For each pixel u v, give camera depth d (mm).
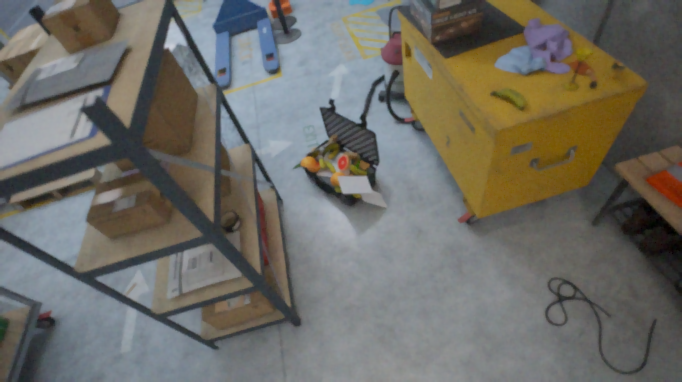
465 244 1949
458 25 1622
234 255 1215
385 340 1728
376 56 3288
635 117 1751
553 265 1776
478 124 1421
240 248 1548
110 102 887
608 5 1712
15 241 935
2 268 2608
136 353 1960
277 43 3856
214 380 1781
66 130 841
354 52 3412
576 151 1485
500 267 1829
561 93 1307
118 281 2301
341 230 2179
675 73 1485
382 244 2059
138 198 1087
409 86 2263
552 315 1636
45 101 977
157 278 1542
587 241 1813
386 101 2583
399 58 2482
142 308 1364
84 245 1178
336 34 3706
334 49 3525
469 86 1440
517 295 1725
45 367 2023
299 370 1726
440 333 1694
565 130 1359
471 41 1623
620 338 1520
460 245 1952
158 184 891
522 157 1434
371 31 3592
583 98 1269
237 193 1760
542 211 1972
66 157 775
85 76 943
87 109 697
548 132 1346
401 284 1886
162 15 1214
